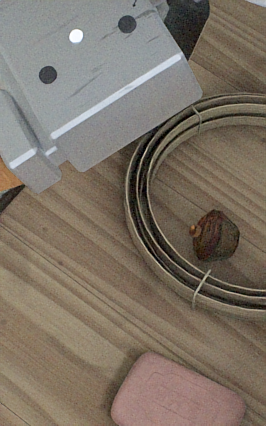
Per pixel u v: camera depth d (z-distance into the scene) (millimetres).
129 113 380
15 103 387
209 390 851
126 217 933
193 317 906
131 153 974
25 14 384
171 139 963
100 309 908
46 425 863
